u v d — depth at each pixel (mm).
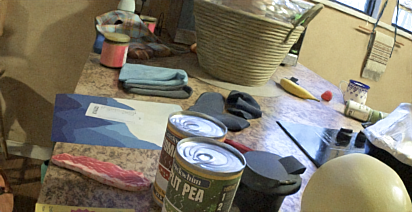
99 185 438
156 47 1213
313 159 684
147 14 1834
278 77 1388
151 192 457
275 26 987
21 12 1663
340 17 2085
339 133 853
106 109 672
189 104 827
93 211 384
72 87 1882
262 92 1085
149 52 1120
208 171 324
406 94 2447
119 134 591
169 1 1834
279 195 425
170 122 409
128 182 449
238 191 468
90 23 1781
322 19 2063
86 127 580
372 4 2171
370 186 324
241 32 995
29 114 1875
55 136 521
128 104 729
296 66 1783
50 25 1731
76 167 448
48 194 386
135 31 1243
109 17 1222
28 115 1875
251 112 844
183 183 338
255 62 1056
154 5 1825
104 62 934
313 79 1561
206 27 1054
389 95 2405
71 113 615
